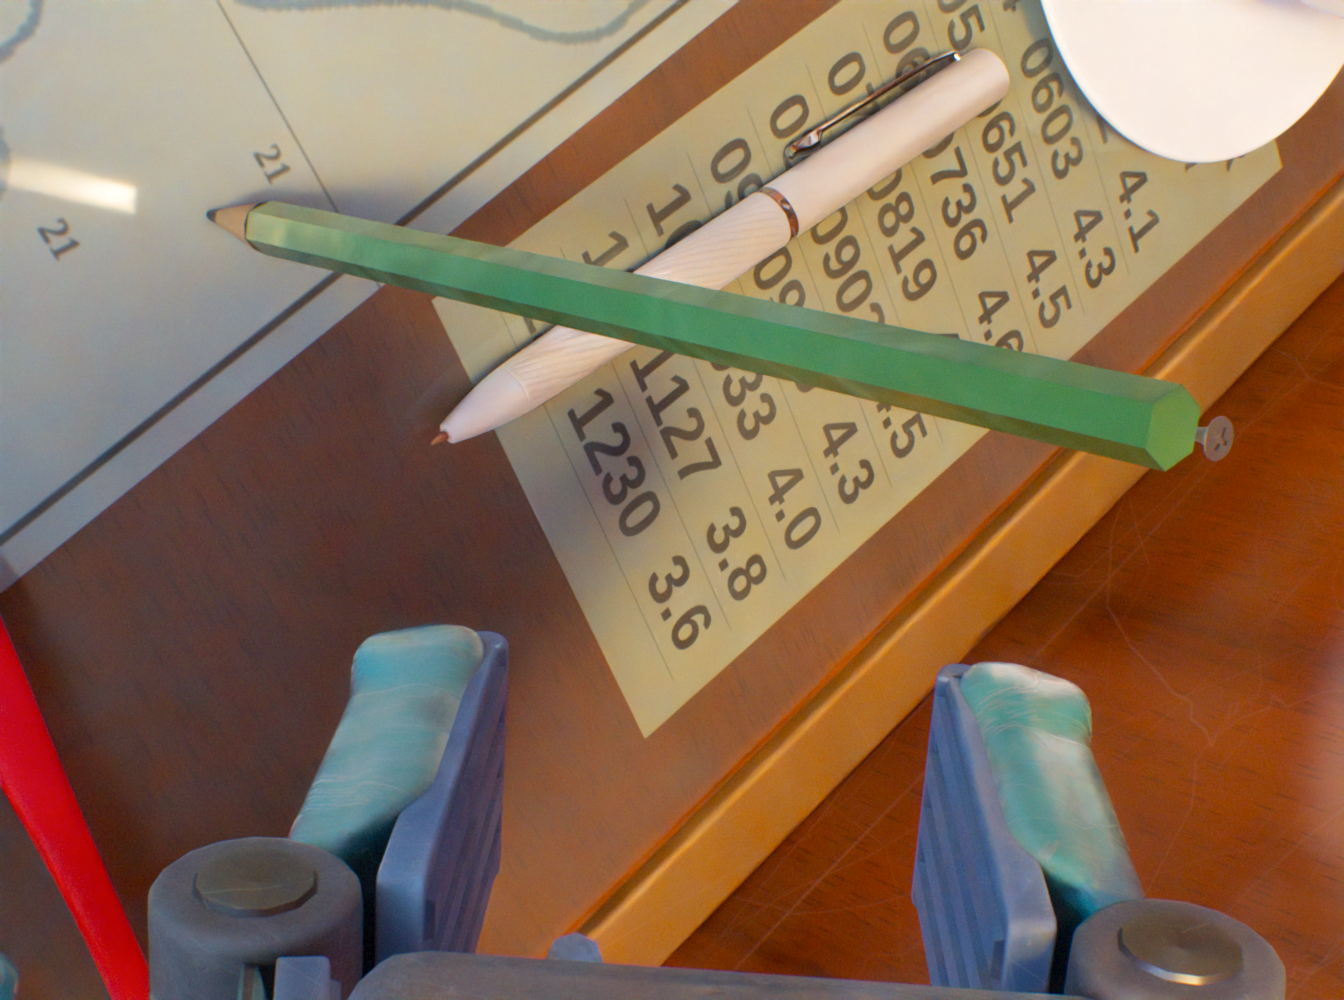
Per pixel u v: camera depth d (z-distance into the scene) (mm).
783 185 388
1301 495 461
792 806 437
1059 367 200
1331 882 376
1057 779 176
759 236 382
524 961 85
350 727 179
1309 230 507
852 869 425
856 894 419
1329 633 425
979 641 463
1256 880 383
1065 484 470
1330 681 415
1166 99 441
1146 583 458
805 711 438
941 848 187
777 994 84
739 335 230
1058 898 163
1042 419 198
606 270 253
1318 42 468
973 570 457
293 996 142
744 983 85
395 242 282
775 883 430
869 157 395
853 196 396
